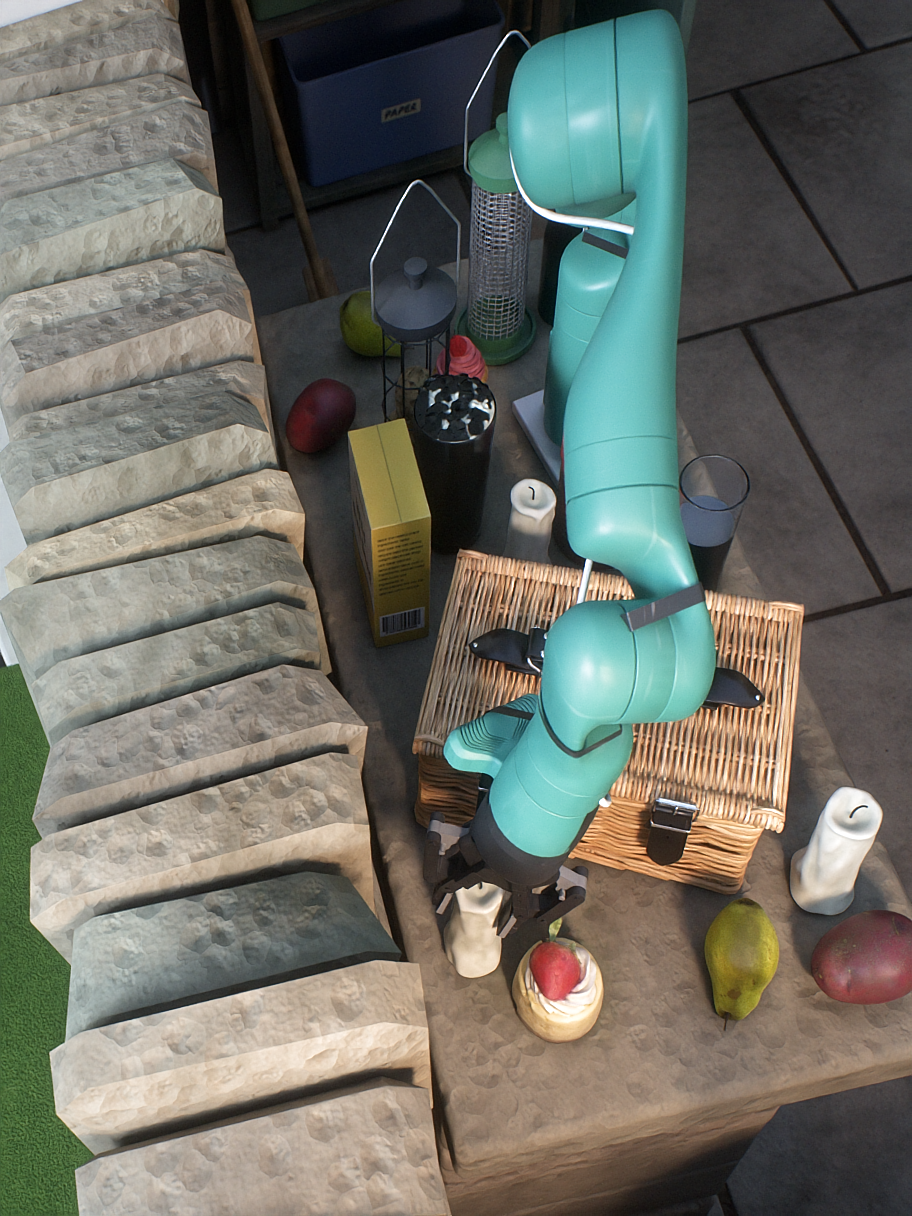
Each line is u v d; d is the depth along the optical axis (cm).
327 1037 81.6
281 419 151.6
